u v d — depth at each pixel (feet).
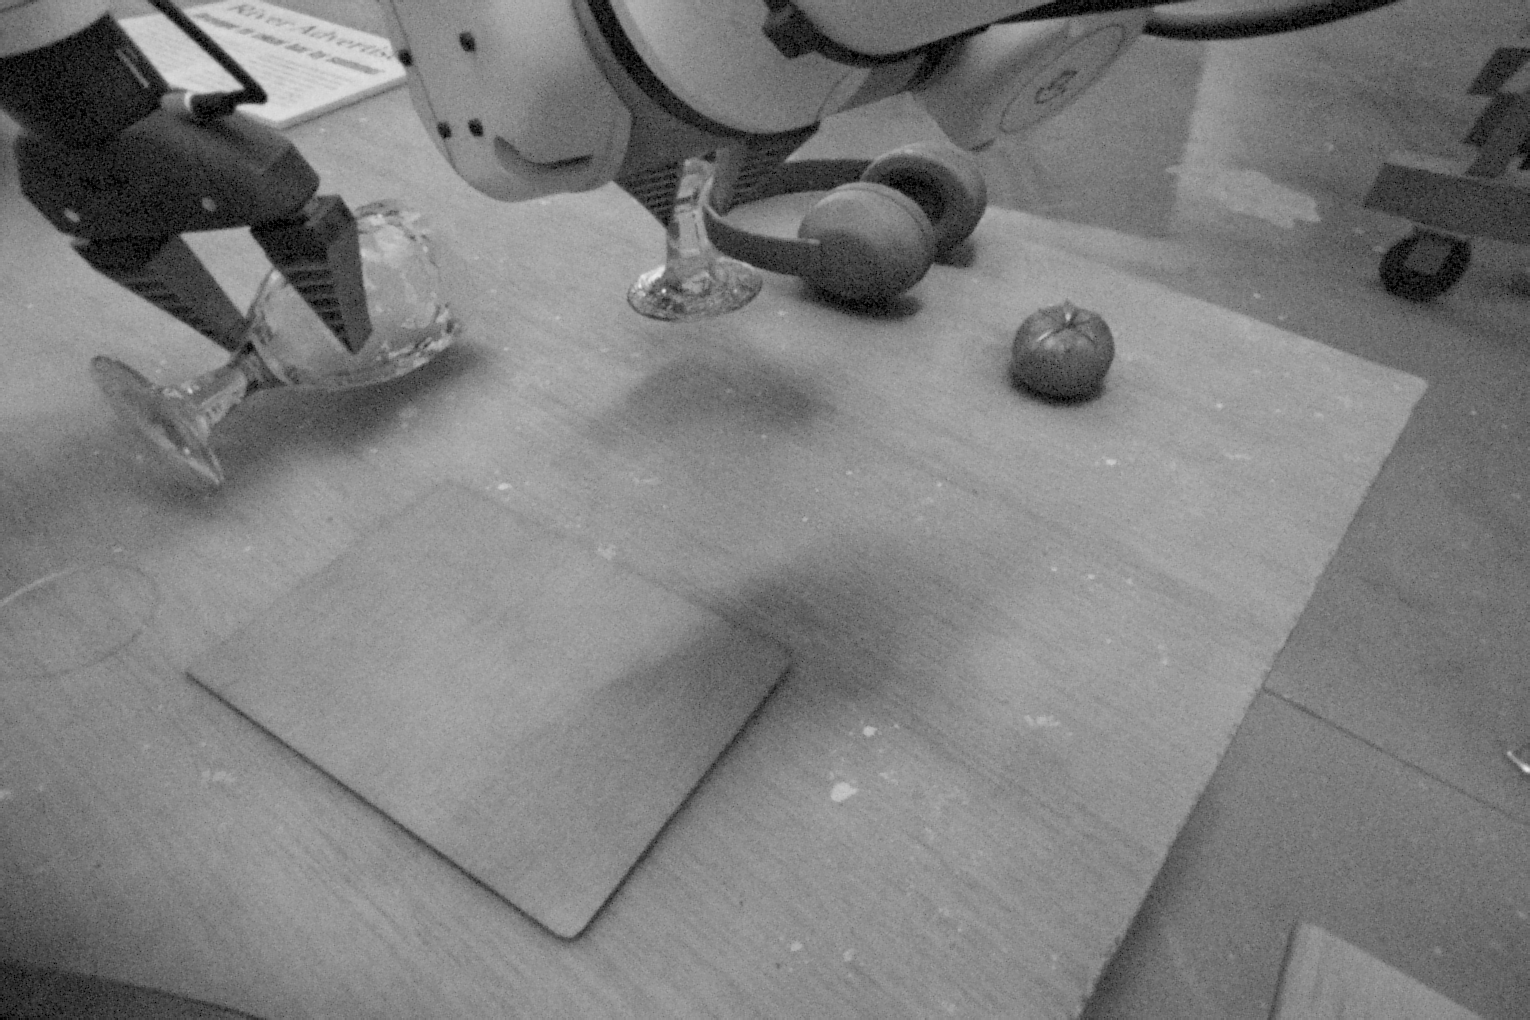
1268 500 1.661
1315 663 4.492
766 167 1.547
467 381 1.838
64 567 1.460
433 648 1.351
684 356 1.927
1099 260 7.266
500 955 1.064
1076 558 1.543
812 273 2.018
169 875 1.119
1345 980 2.005
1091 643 1.415
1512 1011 3.436
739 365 1.910
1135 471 1.706
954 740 1.284
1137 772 1.259
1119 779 1.250
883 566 1.516
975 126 0.811
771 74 0.535
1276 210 7.978
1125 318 2.081
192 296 1.578
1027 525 1.596
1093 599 1.479
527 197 0.635
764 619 1.427
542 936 1.080
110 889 1.107
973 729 1.298
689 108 0.567
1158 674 1.377
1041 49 0.743
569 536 1.542
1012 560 1.535
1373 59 10.722
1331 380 1.933
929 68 0.777
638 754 1.235
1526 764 4.140
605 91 0.580
